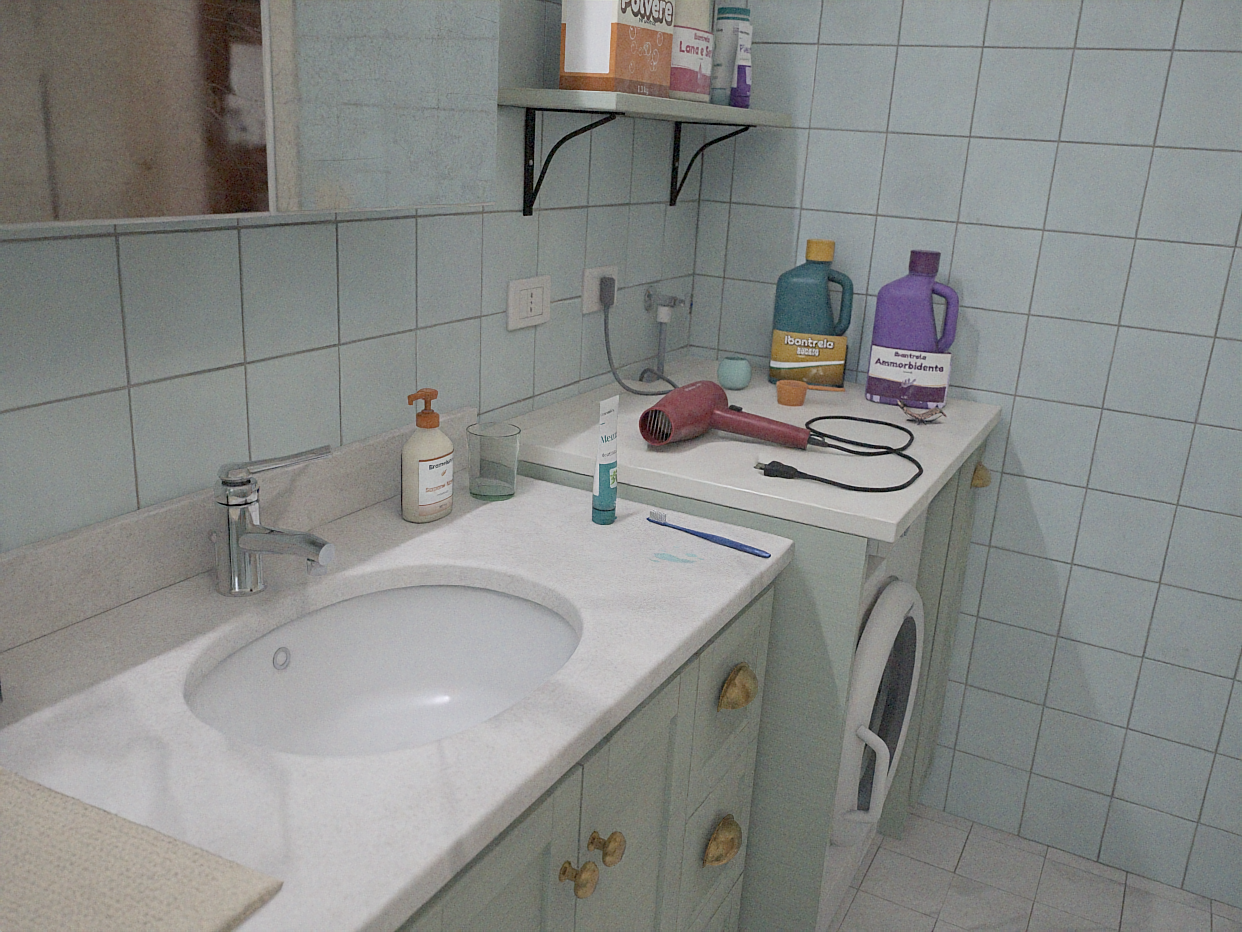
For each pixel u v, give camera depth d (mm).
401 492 1383
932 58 1935
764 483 1476
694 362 2244
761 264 2181
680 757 1223
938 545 1989
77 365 1028
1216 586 1920
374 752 1189
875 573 1529
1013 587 2094
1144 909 2019
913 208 2013
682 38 1627
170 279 1103
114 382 1068
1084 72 1826
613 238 1918
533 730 919
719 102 1921
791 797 1528
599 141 1811
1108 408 1934
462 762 867
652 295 2079
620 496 1544
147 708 917
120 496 1100
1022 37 1858
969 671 2177
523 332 1715
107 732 879
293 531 1100
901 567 1852
